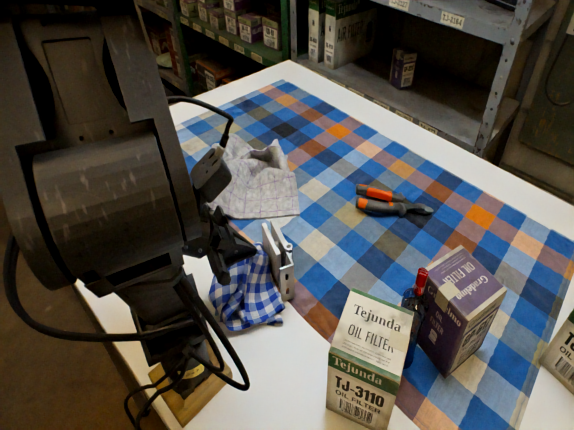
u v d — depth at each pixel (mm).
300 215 765
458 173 922
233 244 524
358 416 485
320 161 905
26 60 196
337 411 500
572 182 1416
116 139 192
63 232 172
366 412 471
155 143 194
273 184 797
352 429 492
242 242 553
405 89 1386
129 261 200
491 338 604
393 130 1041
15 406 1398
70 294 1741
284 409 503
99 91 207
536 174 1491
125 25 198
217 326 293
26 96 174
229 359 544
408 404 520
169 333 461
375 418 471
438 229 773
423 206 800
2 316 1640
